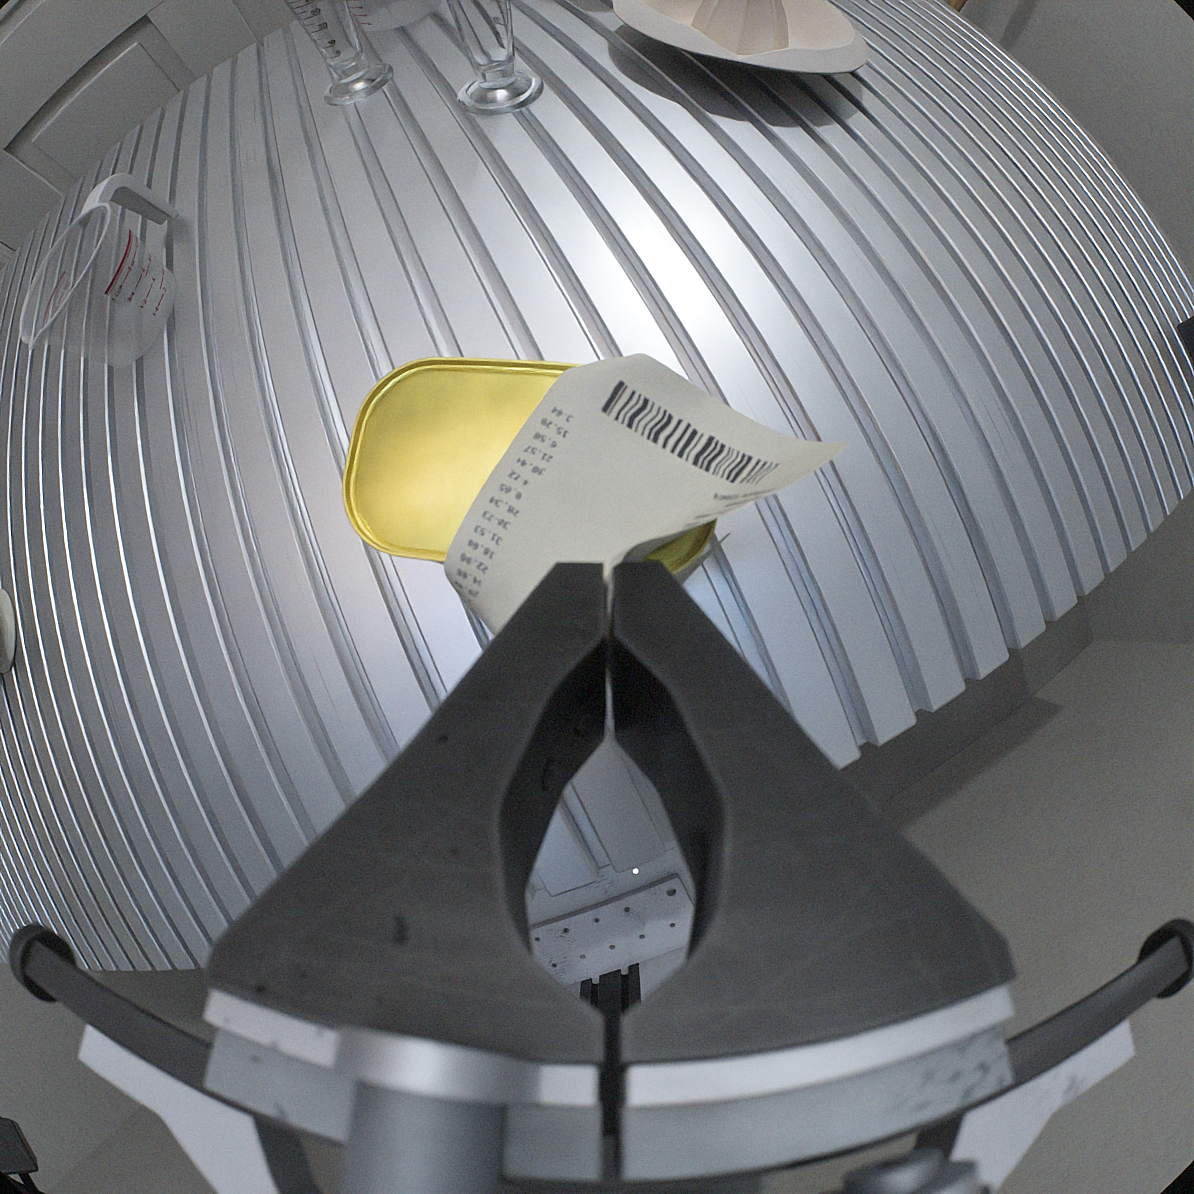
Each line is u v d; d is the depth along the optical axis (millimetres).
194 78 332
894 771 878
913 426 213
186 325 233
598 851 222
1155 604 641
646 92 228
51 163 274
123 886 219
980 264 215
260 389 229
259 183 238
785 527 217
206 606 223
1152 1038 134
